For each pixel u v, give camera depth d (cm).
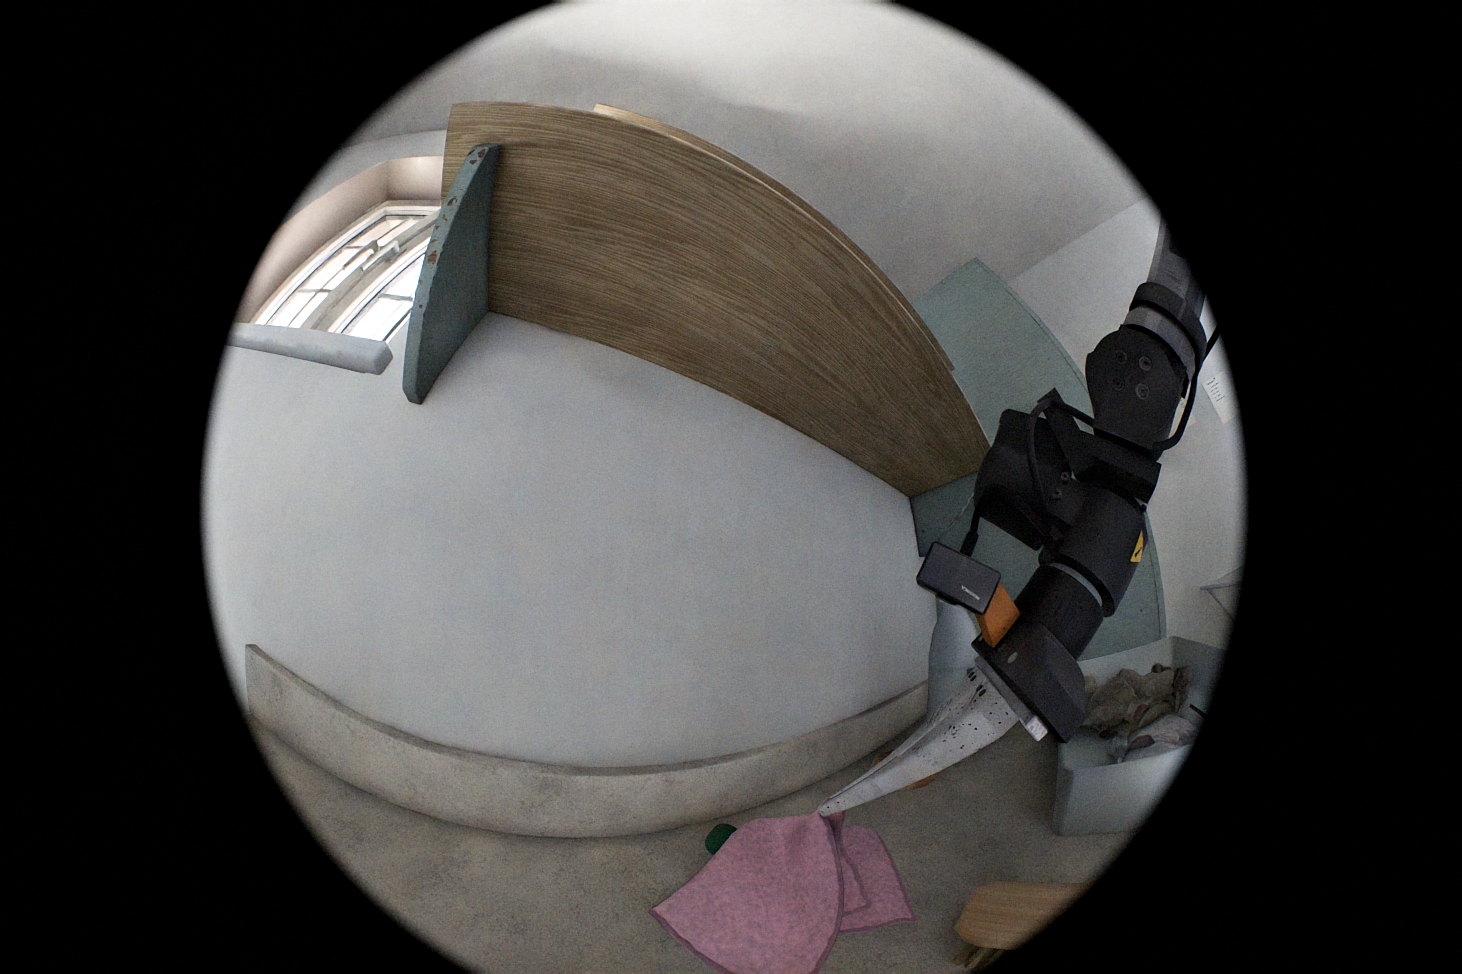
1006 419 12.2
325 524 9.0
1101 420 5.6
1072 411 7.3
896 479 55.3
